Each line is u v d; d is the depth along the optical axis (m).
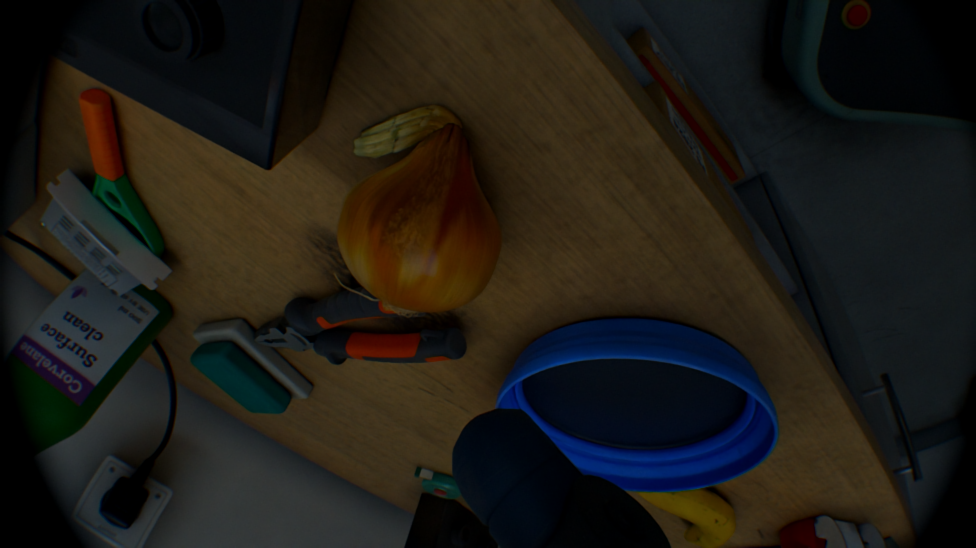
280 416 0.482
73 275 0.376
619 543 0.056
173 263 0.321
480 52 0.171
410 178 0.170
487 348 0.305
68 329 0.294
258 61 0.144
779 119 0.989
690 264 0.220
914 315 1.267
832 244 1.176
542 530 0.061
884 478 0.323
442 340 0.268
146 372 0.487
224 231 0.281
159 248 0.301
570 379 0.301
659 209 0.202
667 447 0.339
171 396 0.436
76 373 0.285
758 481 0.360
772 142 1.030
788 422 0.293
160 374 0.497
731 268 0.216
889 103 0.676
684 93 0.782
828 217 1.125
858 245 1.157
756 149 1.052
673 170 0.188
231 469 0.509
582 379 0.297
